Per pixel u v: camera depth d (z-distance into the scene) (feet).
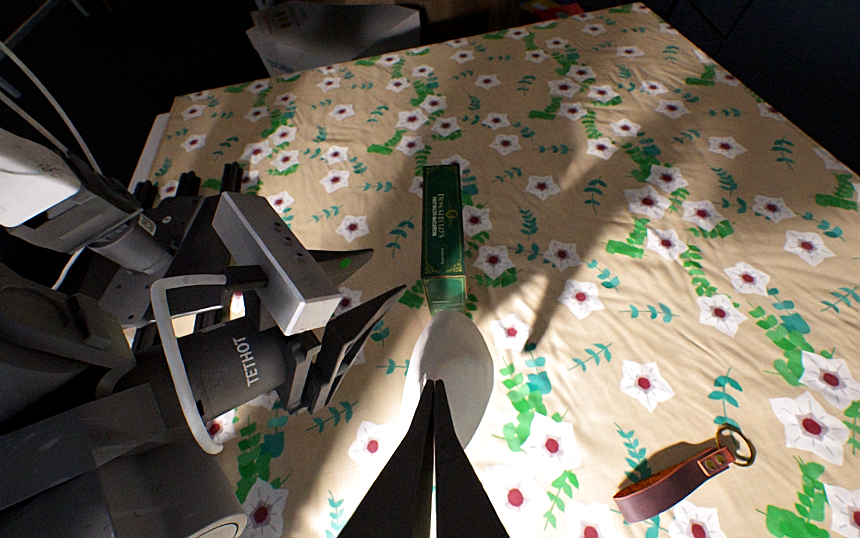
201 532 0.428
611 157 1.567
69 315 0.443
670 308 1.170
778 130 1.557
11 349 0.362
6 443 0.374
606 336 1.140
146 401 0.485
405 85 2.033
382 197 1.571
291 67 3.866
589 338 1.142
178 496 0.441
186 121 2.051
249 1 8.804
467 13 4.181
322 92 2.077
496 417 1.043
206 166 1.809
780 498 0.880
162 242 1.307
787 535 0.842
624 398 1.037
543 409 1.042
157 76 7.161
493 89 1.929
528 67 2.010
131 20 8.880
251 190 1.679
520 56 2.080
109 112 6.585
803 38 5.734
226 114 2.050
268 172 1.737
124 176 5.507
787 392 1.004
